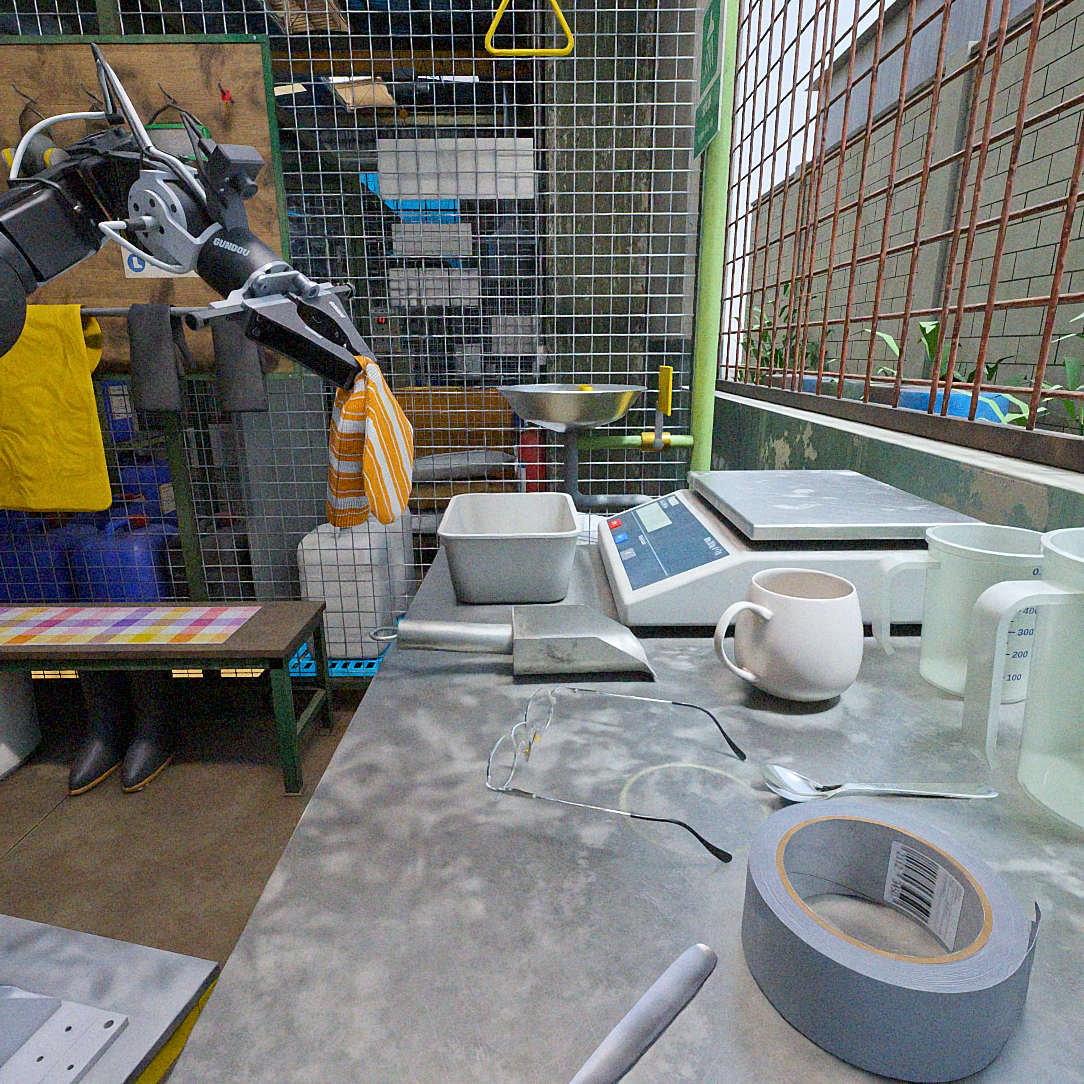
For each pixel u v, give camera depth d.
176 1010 0.695
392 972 0.308
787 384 6.101
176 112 1.657
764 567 0.639
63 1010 0.685
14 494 1.790
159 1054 0.673
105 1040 0.655
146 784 1.821
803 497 0.754
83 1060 0.637
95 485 1.786
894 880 0.337
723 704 0.538
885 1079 0.261
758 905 0.296
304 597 2.046
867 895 0.346
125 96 0.550
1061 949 0.317
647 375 3.020
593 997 0.295
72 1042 0.654
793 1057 0.270
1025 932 0.272
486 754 0.474
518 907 0.343
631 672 0.593
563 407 1.306
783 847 0.320
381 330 6.519
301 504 2.394
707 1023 0.284
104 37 1.611
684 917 0.337
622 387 1.508
